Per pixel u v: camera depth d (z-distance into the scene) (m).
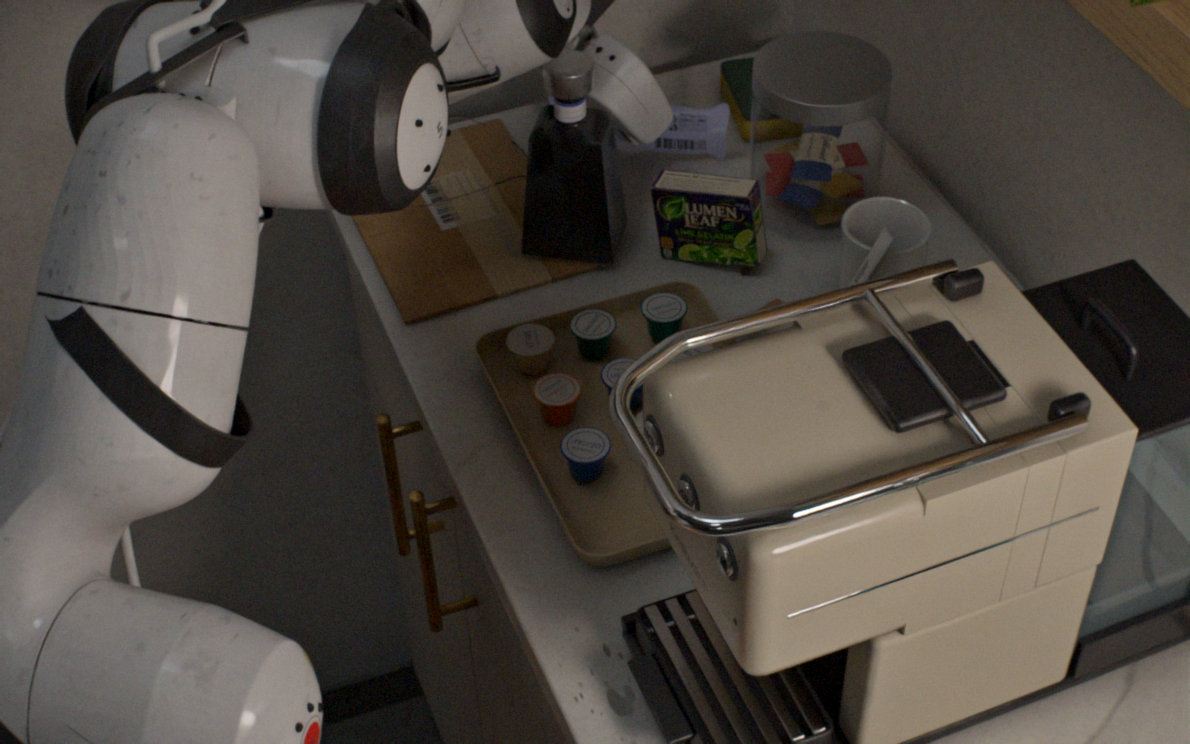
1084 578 1.003
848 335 0.983
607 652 1.133
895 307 1.000
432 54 0.905
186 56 0.874
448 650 1.722
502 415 1.300
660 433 0.962
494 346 1.344
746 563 0.881
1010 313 0.993
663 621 1.094
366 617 2.059
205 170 0.813
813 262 1.422
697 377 0.961
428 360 1.347
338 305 1.729
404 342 1.364
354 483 1.903
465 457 1.269
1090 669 1.083
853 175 1.478
